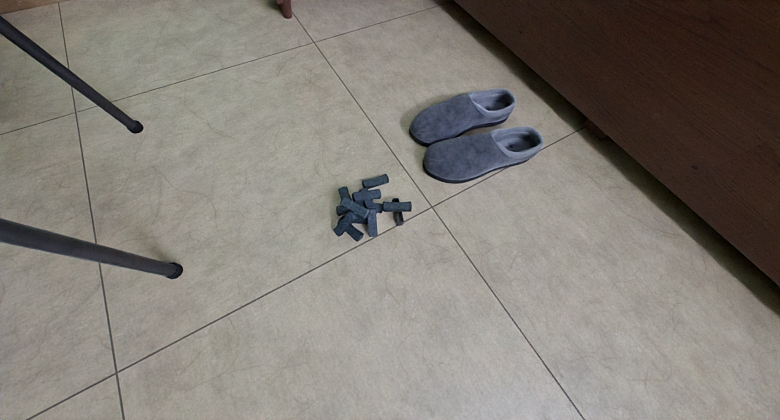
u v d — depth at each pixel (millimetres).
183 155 620
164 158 613
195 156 620
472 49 841
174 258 519
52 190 566
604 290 536
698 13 452
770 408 463
